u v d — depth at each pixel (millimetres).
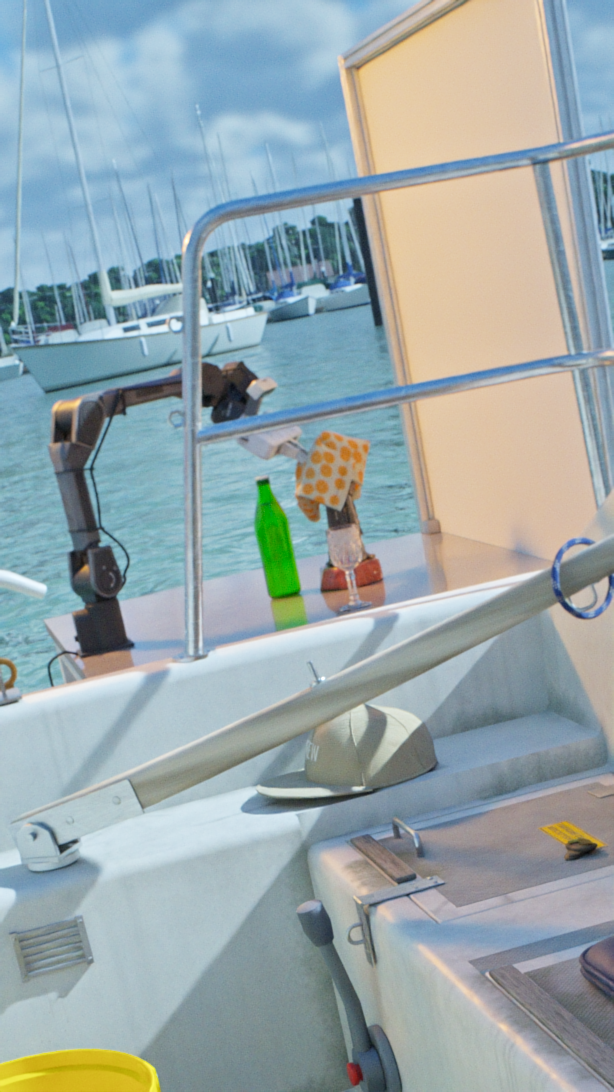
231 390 3183
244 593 3434
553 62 2445
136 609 3509
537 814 2256
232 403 3178
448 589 3051
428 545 3577
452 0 2725
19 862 2354
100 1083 2023
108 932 2287
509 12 2597
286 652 2437
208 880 2301
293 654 2440
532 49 2560
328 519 3237
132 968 2314
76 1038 2326
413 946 1920
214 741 2119
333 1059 2445
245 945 2348
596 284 2580
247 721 2093
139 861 2272
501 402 3147
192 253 2242
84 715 2386
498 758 2386
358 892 2118
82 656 3098
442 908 1999
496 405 3177
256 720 2085
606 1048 1565
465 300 3171
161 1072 2378
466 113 2893
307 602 3195
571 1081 1537
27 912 2246
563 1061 1575
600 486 2478
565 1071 1556
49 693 2400
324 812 2325
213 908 2317
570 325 2385
